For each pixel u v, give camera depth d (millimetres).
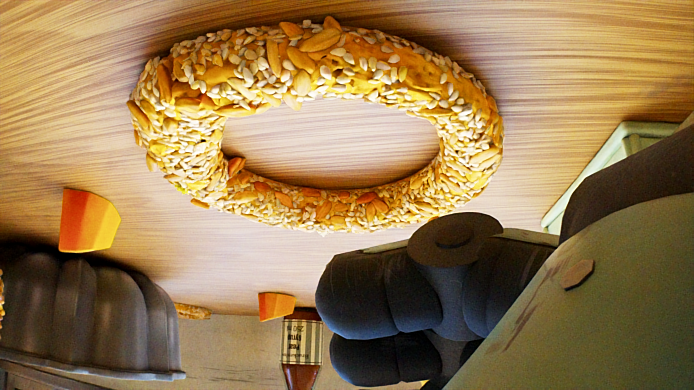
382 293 60
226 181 154
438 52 100
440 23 91
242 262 327
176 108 102
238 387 723
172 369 368
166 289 495
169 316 385
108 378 774
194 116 102
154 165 128
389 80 93
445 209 161
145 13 87
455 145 121
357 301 61
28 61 97
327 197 180
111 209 209
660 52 89
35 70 102
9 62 96
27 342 252
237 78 91
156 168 130
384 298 60
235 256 309
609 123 124
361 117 130
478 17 88
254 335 752
